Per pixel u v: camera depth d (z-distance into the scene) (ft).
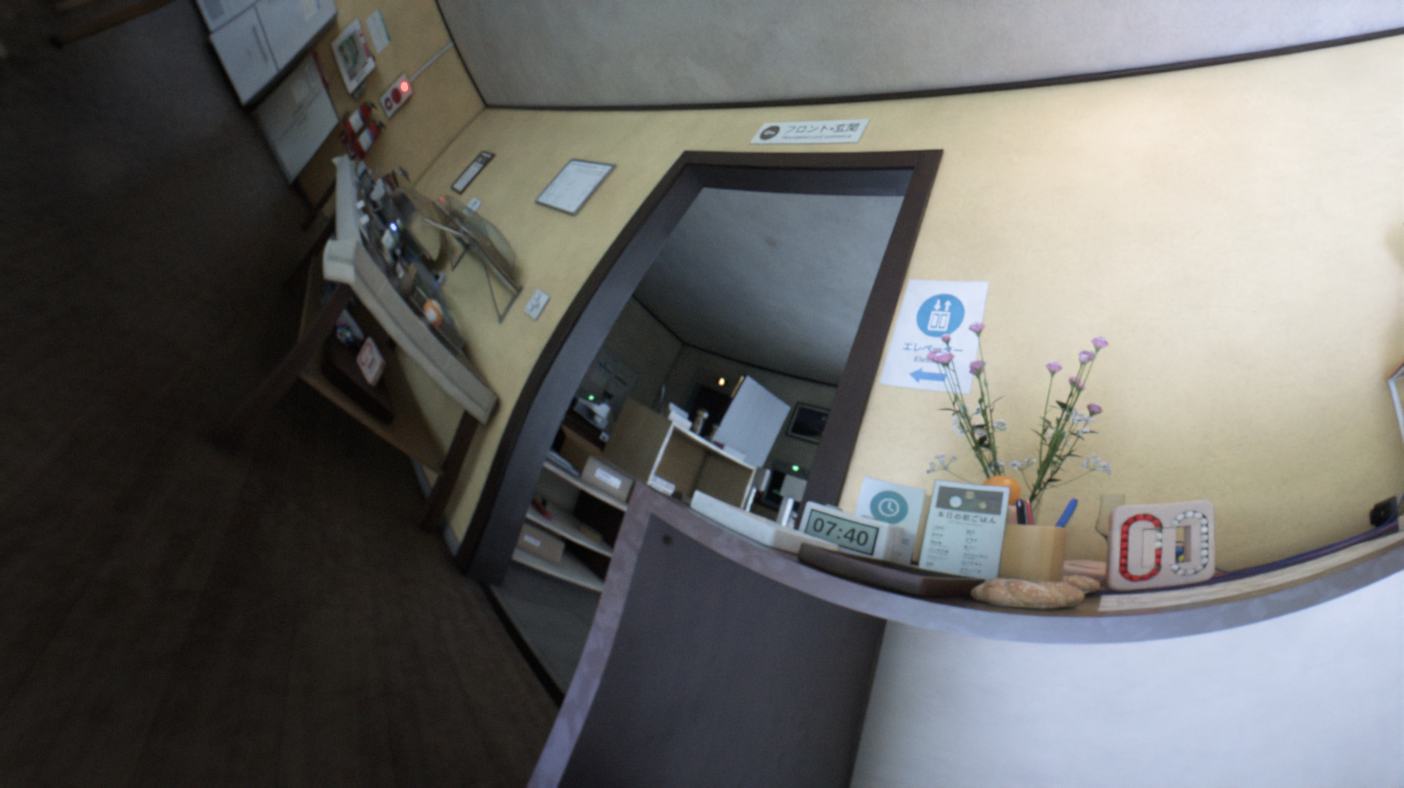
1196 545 1.102
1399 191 3.215
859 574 0.632
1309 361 2.329
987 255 3.777
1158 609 0.487
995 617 0.487
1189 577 0.953
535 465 1.441
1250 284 2.994
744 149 5.669
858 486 2.091
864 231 7.714
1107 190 4.165
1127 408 2.421
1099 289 3.290
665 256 9.888
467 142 7.028
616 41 6.481
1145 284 3.239
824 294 9.143
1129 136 4.723
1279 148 4.073
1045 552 0.953
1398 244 2.811
